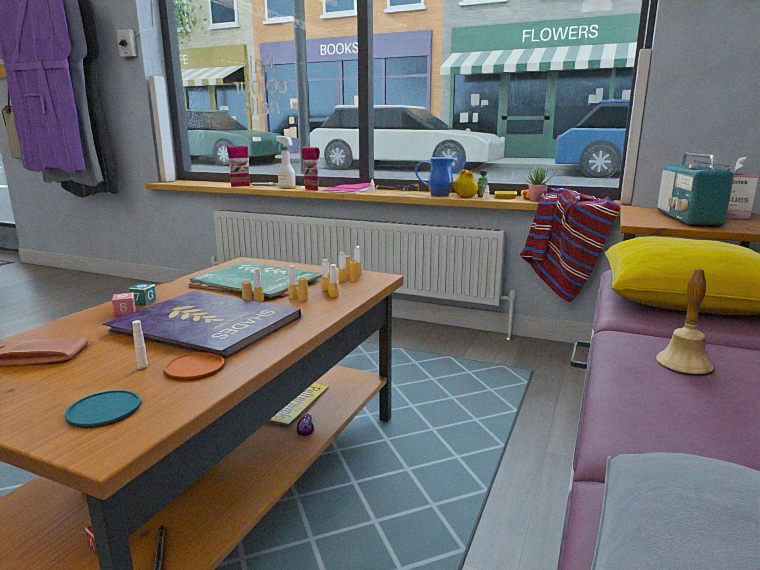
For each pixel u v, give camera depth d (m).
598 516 0.528
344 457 1.365
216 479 1.059
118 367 0.884
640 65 1.769
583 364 1.134
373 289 1.304
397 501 1.204
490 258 2.060
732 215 1.570
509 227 2.083
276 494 1.017
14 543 0.898
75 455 0.647
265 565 1.030
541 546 1.082
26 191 3.206
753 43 1.630
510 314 2.106
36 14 2.428
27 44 2.498
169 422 0.718
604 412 0.721
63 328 1.057
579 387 1.740
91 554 0.874
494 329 2.209
